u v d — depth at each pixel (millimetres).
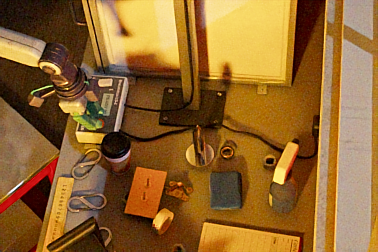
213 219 1873
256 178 1924
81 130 1970
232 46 1970
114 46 2027
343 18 1570
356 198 1363
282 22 1876
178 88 2066
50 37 3232
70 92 1636
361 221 1341
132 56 2051
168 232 1863
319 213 1370
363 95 1472
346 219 1344
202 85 2076
